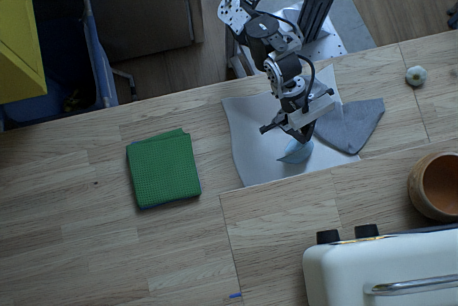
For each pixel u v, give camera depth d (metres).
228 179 1.143
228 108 1.176
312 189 0.618
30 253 1.106
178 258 1.107
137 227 1.120
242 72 1.997
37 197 1.131
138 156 1.119
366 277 0.447
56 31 1.516
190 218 1.125
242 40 0.967
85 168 1.146
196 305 1.087
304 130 0.995
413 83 1.176
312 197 0.616
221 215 1.127
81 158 1.150
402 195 0.618
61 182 1.139
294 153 1.043
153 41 2.001
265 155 1.154
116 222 1.122
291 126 0.886
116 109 1.175
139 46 2.016
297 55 0.888
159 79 2.135
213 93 1.185
